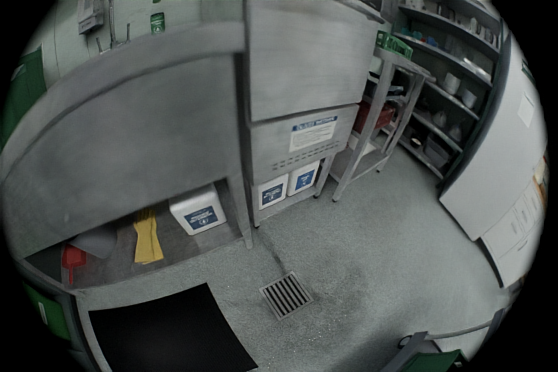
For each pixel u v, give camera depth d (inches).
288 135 19.72
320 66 15.14
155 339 15.01
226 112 11.46
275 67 13.12
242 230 24.63
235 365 14.59
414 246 30.84
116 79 5.39
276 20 10.01
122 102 6.51
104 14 8.65
